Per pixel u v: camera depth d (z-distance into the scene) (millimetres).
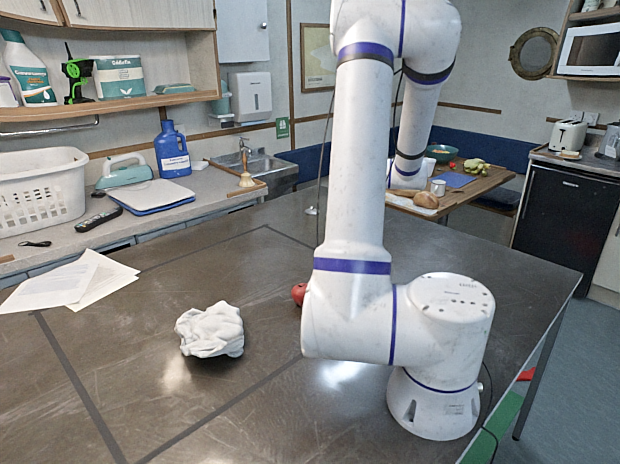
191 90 1997
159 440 763
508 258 1421
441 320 672
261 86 2348
